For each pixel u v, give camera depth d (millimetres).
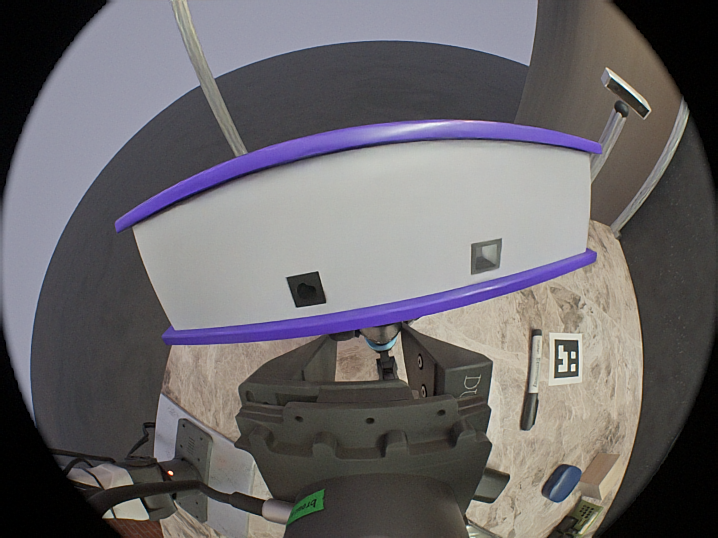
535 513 91
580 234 55
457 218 51
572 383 193
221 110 296
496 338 252
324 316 58
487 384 67
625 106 82
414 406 50
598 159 182
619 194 318
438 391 73
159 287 53
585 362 201
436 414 50
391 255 54
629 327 196
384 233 52
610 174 346
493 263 58
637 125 158
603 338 208
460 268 56
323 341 114
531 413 180
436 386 75
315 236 51
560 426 166
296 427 51
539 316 255
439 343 96
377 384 64
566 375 202
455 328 268
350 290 57
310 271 54
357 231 51
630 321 200
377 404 53
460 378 68
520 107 940
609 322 217
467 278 58
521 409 197
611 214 366
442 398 52
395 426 50
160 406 217
